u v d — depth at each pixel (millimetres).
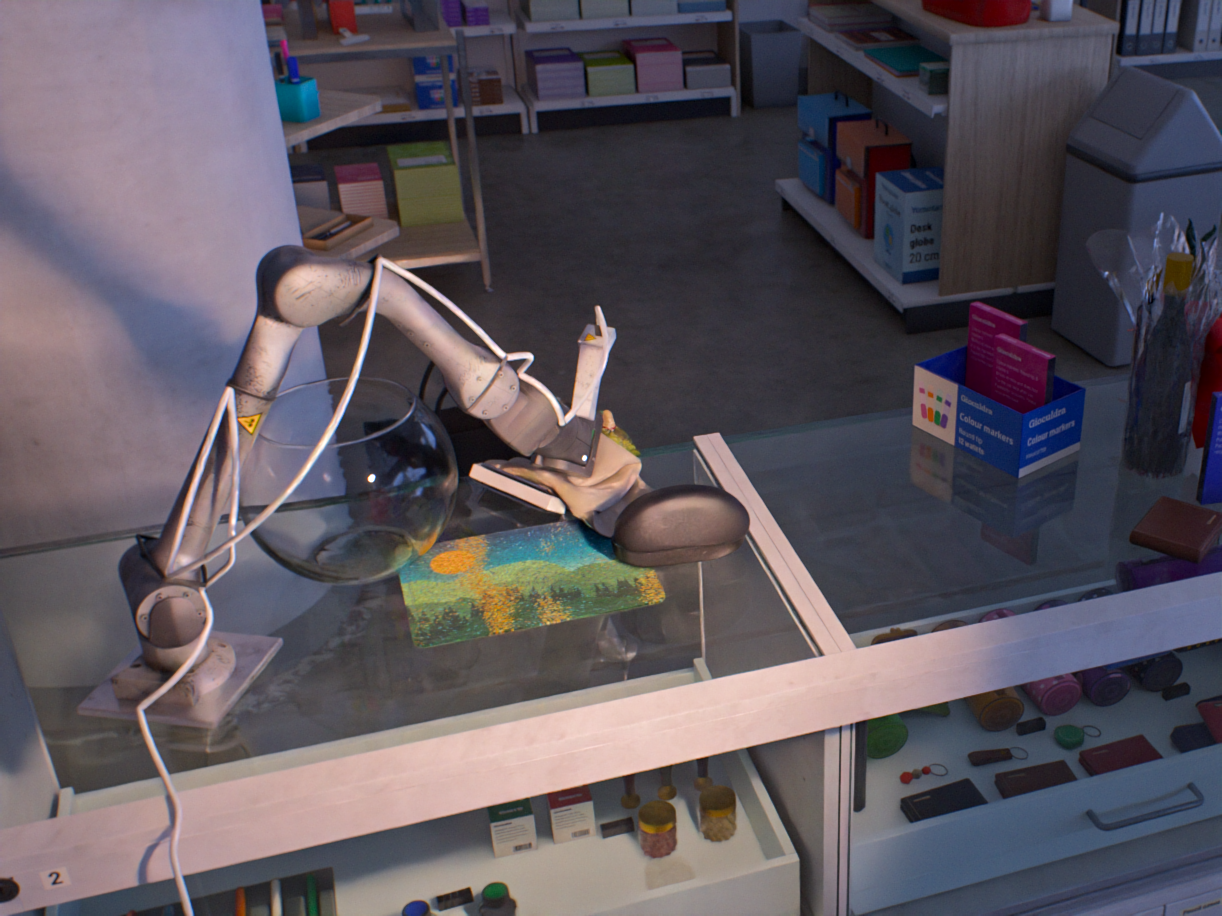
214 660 1542
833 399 4327
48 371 2581
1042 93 4511
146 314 2629
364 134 6354
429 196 5030
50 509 2702
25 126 2391
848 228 5260
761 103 7019
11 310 2513
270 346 1449
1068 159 4501
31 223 2460
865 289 5079
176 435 2753
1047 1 4460
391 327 4703
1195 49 7669
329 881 1867
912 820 1994
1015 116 4514
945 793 2026
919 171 4848
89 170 2473
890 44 5033
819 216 5364
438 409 3319
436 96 6377
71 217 2487
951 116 4434
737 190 5974
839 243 5140
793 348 4636
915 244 4748
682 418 4197
